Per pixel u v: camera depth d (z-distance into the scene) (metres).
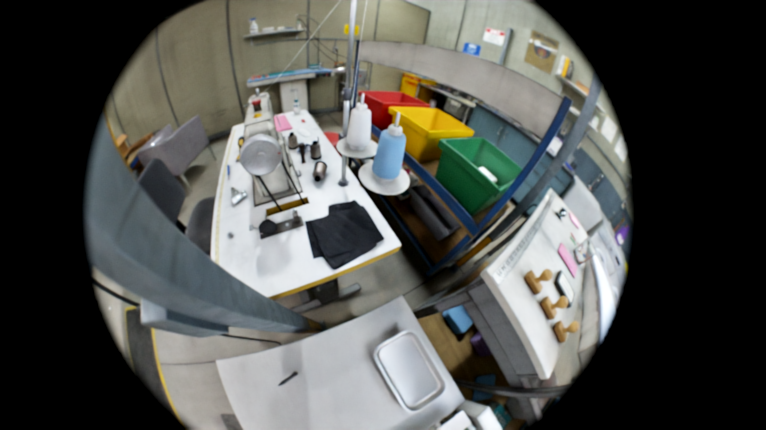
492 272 0.308
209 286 0.113
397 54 0.736
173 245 0.082
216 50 1.314
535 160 0.376
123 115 0.810
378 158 0.312
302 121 0.963
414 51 0.634
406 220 1.306
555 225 0.428
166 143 1.007
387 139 0.277
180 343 0.617
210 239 0.729
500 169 0.882
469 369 0.604
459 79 0.521
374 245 0.473
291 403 0.263
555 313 0.206
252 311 0.180
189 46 0.991
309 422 0.231
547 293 0.262
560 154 0.386
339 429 0.226
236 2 0.864
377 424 0.240
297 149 0.721
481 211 0.837
